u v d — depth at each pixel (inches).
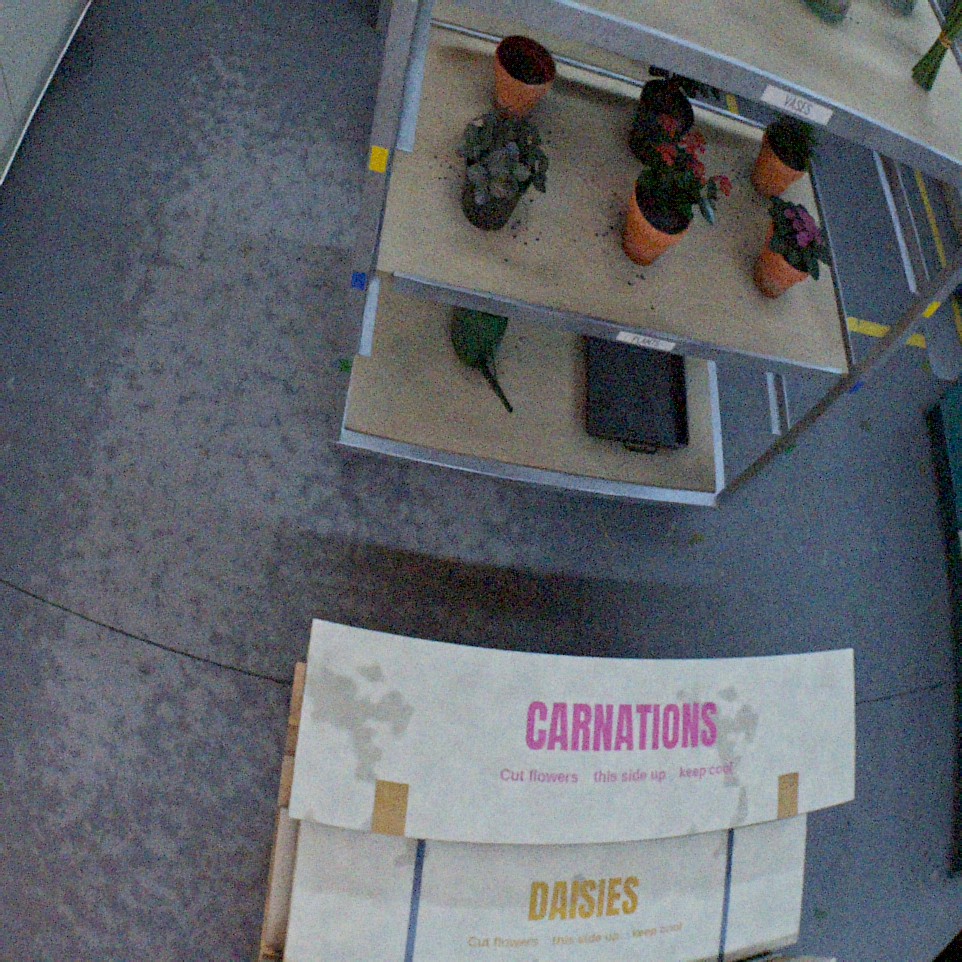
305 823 36.15
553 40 101.41
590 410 67.54
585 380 71.22
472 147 45.49
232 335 73.60
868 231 102.02
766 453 59.76
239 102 89.77
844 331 51.21
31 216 75.27
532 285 47.88
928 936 43.73
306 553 63.67
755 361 48.42
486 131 45.49
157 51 91.70
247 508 64.70
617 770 35.19
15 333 67.78
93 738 49.78
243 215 81.37
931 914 45.52
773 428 57.96
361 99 93.84
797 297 52.06
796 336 50.03
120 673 53.67
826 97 32.16
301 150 87.72
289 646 58.76
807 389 83.78
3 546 56.41
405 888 34.82
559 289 48.13
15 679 50.30
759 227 55.04
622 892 35.90
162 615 57.52
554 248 49.80
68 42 89.53
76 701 51.11
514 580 65.90
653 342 47.88
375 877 34.95
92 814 45.93
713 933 34.05
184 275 75.94
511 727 35.99
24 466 61.05
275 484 66.52
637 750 35.97
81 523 59.89
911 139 32.54
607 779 34.83
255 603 60.17
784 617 67.20
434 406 66.85
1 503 58.47
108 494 62.06
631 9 32.31
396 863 35.69
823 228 56.79
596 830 33.05
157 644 55.99
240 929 43.57
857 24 37.81
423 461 64.37
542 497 70.93
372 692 35.88
